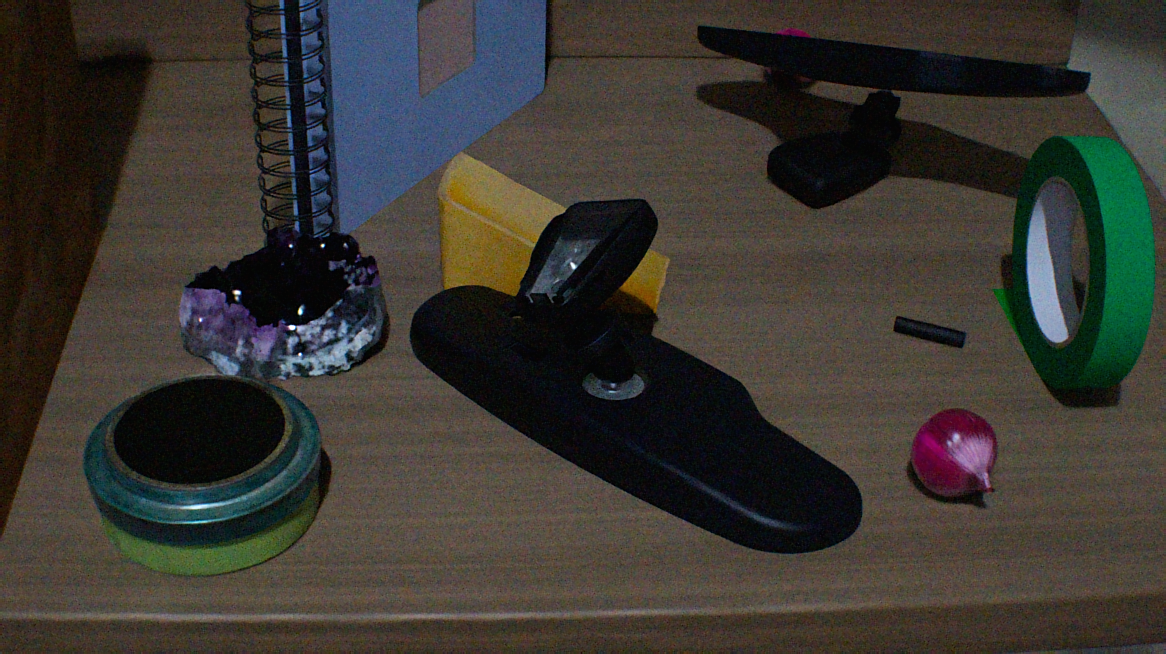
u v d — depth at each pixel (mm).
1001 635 641
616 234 688
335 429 710
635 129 971
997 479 695
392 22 831
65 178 765
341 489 675
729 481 659
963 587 635
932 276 839
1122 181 689
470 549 646
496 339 738
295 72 779
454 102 915
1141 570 645
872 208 899
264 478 622
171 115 971
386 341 770
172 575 624
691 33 1054
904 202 906
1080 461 707
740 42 921
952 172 940
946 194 917
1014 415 736
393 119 861
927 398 745
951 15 1058
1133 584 638
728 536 655
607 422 682
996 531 665
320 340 739
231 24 1026
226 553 620
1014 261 793
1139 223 681
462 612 615
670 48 1060
